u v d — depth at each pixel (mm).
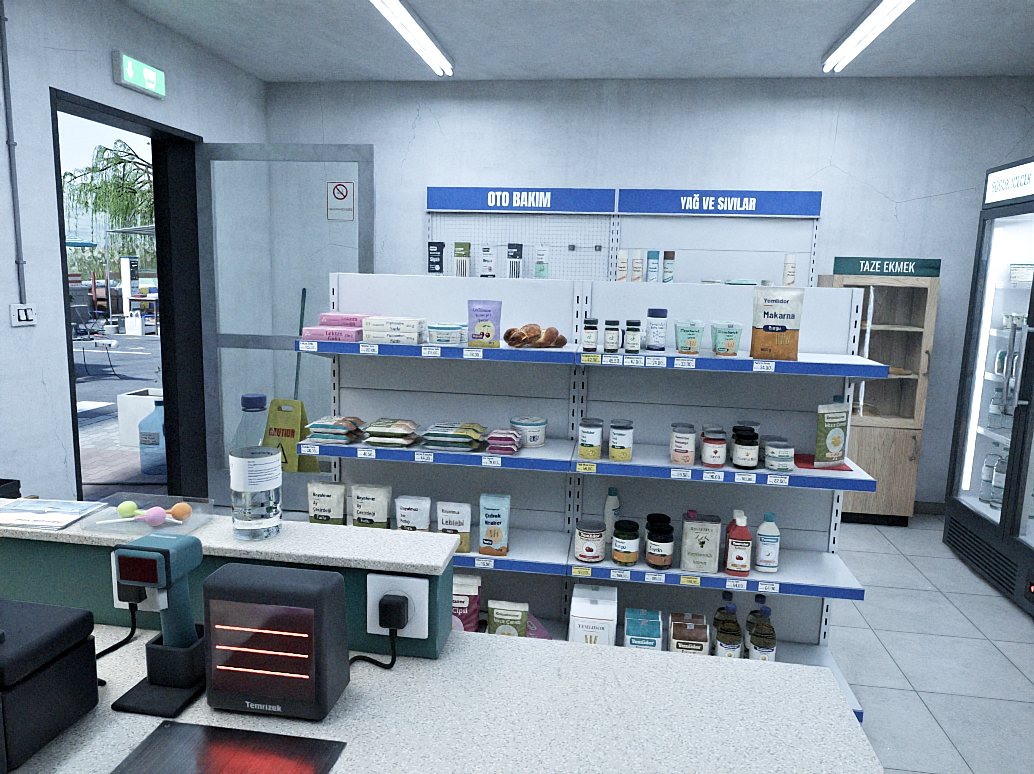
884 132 4181
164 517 1032
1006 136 4094
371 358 2628
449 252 4595
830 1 3046
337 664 846
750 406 2460
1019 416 3185
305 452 2389
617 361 2198
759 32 3453
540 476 2603
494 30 3533
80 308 16027
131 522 1056
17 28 2754
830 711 876
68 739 786
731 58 3874
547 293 2502
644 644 2244
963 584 3432
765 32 3451
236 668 823
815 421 2437
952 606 3194
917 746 2221
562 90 4402
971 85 4082
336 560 955
